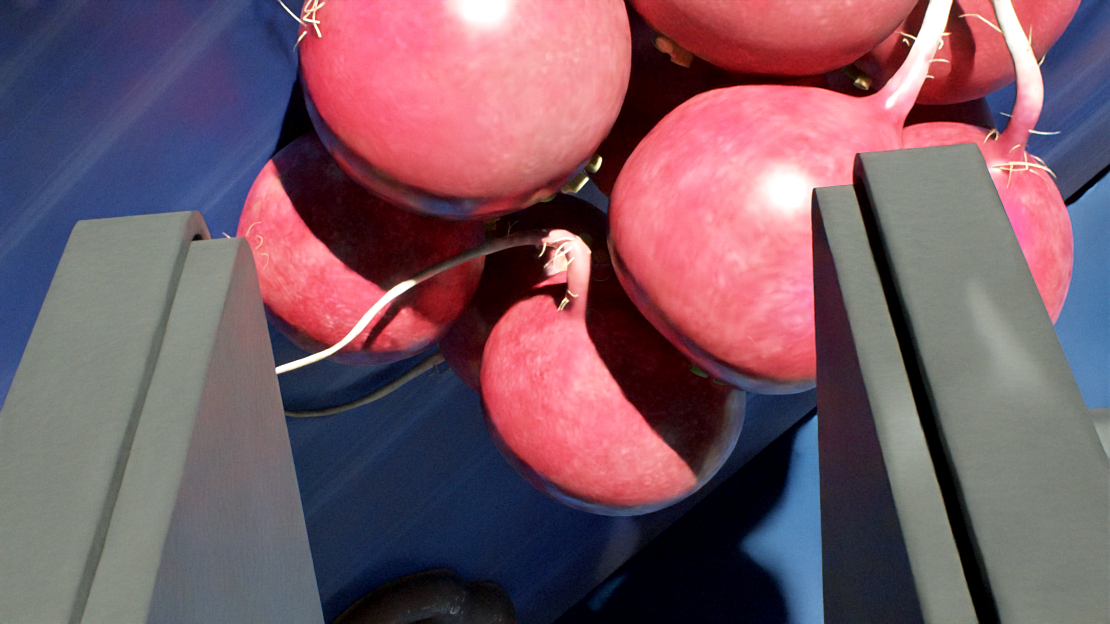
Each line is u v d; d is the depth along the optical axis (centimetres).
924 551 6.7
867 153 8.9
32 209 27.1
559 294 27.1
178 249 8.7
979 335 7.6
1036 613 6.2
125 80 26.0
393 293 26.1
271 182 27.0
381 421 35.1
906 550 6.8
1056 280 27.2
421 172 24.0
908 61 25.1
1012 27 26.3
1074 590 6.3
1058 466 6.8
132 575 7.0
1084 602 6.2
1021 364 7.4
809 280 23.8
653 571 44.3
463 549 40.1
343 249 26.4
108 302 8.4
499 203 24.6
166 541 7.2
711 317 24.0
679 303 24.2
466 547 40.1
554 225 29.9
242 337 8.9
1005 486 6.8
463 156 23.8
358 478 36.2
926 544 6.8
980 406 7.2
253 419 9.0
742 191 23.7
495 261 29.7
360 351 27.2
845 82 30.3
